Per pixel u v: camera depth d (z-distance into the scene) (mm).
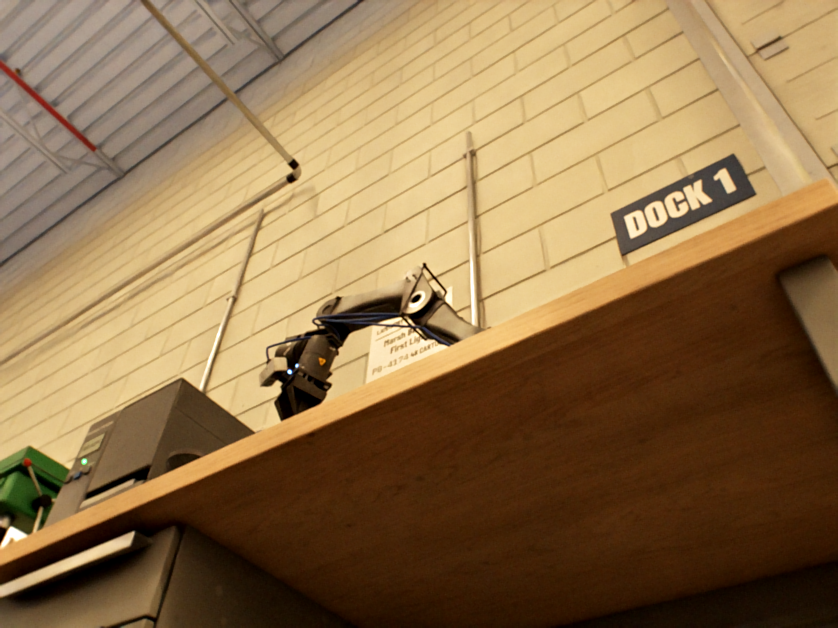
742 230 649
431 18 3882
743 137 1786
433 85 3237
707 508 928
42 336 4135
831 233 626
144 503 974
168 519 999
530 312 751
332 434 851
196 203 4285
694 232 1675
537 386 778
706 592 1080
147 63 5404
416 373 799
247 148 4387
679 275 665
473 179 2463
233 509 975
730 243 648
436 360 793
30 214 6418
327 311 1439
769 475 874
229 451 928
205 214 4033
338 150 3429
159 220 4531
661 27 2367
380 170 2980
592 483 900
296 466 899
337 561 1063
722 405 788
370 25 4528
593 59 2505
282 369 1282
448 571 1071
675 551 1005
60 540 1052
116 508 1009
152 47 5340
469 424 828
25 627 1049
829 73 1636
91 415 3145
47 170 6092
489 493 924
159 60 5384
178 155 5389
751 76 1750
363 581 1103
